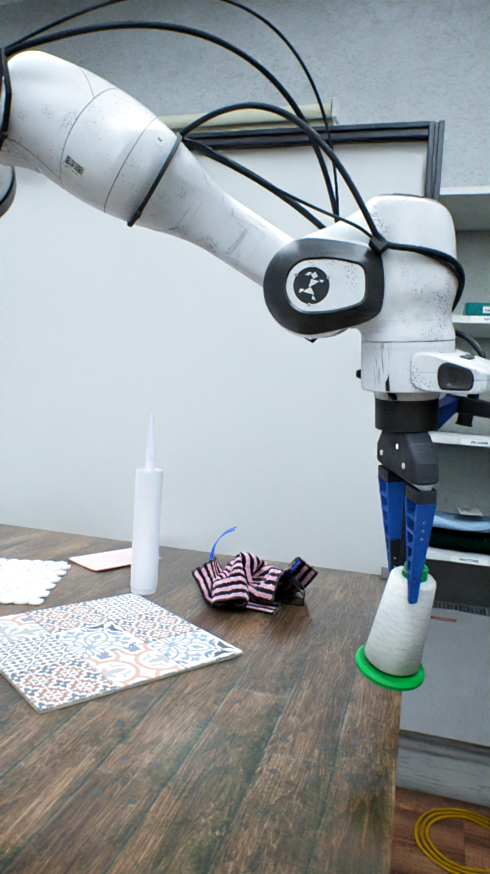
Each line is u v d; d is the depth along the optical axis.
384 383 0.566
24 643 0.853
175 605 1.065
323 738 0.669
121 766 0.595
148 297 1.455
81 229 1.494
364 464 1.338
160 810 0.534
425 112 1.902
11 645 0.843
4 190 0.645
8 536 1.465
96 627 0.929
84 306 1.501
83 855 0.475
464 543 1.607
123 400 1.484
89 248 1.491
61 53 2.268
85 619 0.958
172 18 2.134
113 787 0.562
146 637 0.904
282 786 0.580
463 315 1.719
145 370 1.465
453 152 1.883
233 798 0.557
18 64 0.561
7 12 2.330
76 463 1.526
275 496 1.394
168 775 0.586
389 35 1.923
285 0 2.015
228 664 0.842
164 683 0.774
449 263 0.545
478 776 1.919
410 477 0.568
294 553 1.388
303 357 1.363
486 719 1.824
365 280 0.536
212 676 0.803
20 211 1.538
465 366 0.530
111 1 0.522
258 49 2.049
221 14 2.081
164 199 0.600
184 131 0.615
